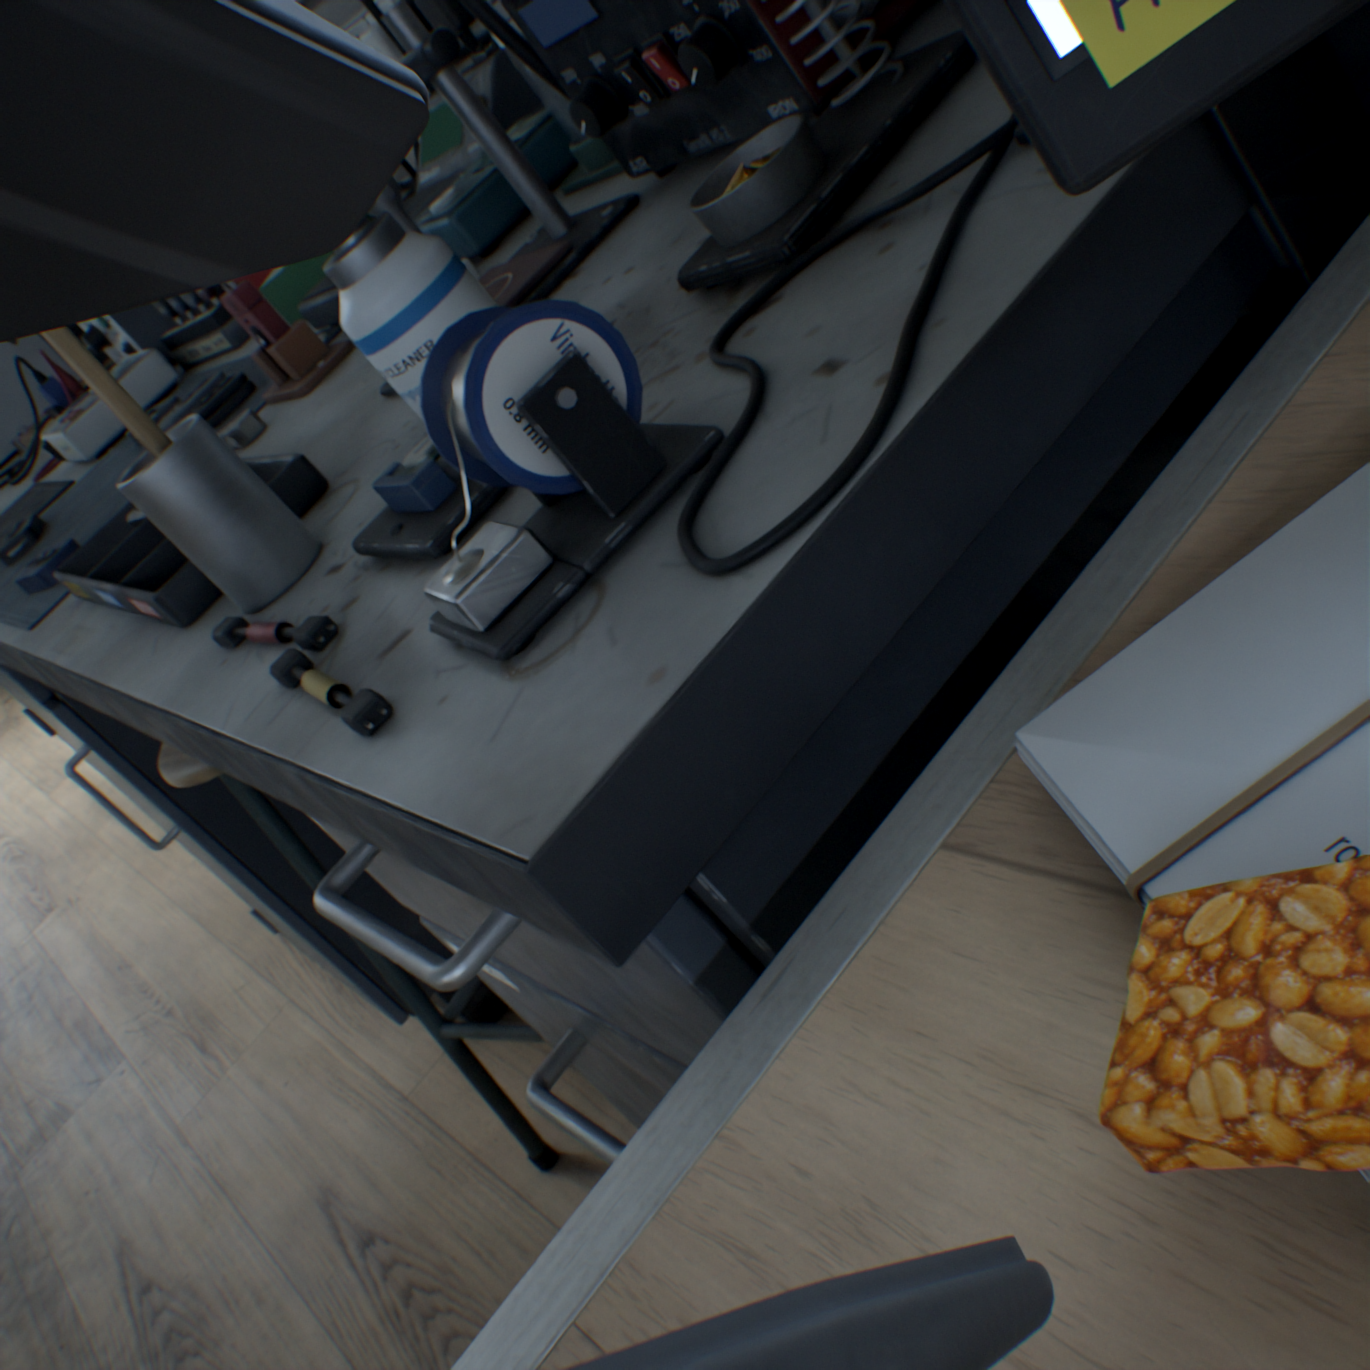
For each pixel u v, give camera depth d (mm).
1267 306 491
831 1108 312
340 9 1440
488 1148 1917
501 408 467
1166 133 284
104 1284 2280
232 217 100
